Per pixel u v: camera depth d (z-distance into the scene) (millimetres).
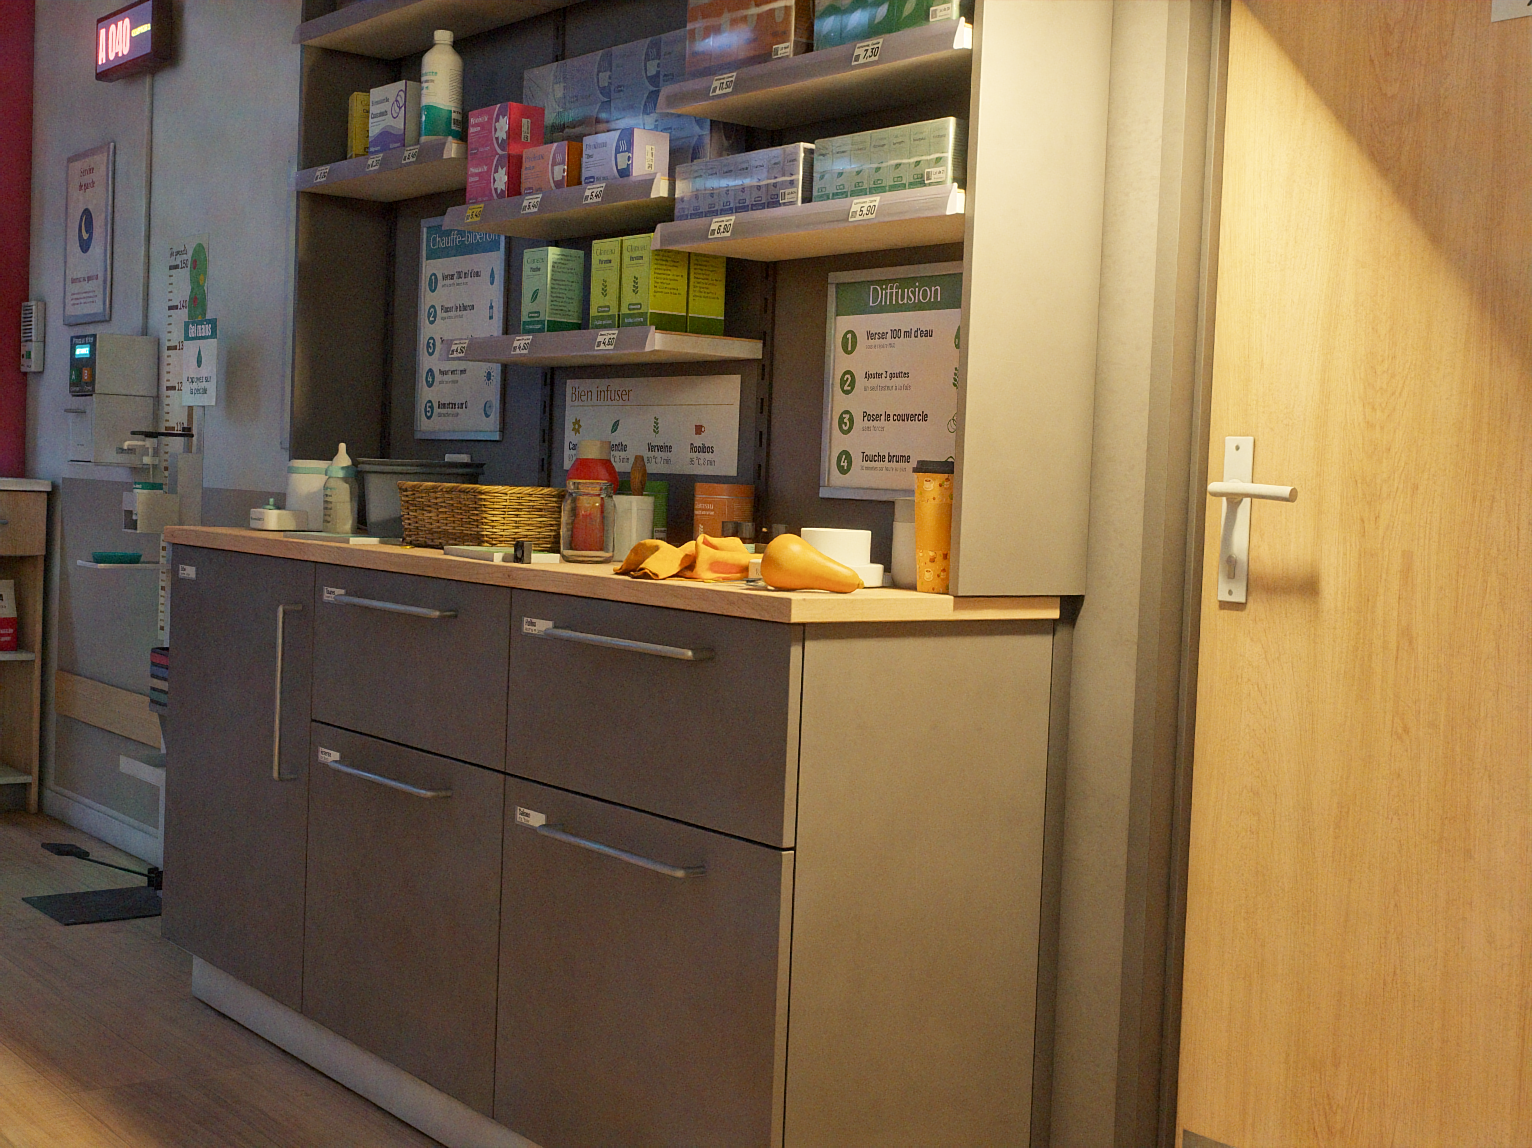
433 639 2908
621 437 3289
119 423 4952
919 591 2436
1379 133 2237
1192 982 2443
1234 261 2397
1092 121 2463
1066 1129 2530
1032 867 2502
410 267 3883
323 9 3842
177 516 4527
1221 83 2398
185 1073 3321
